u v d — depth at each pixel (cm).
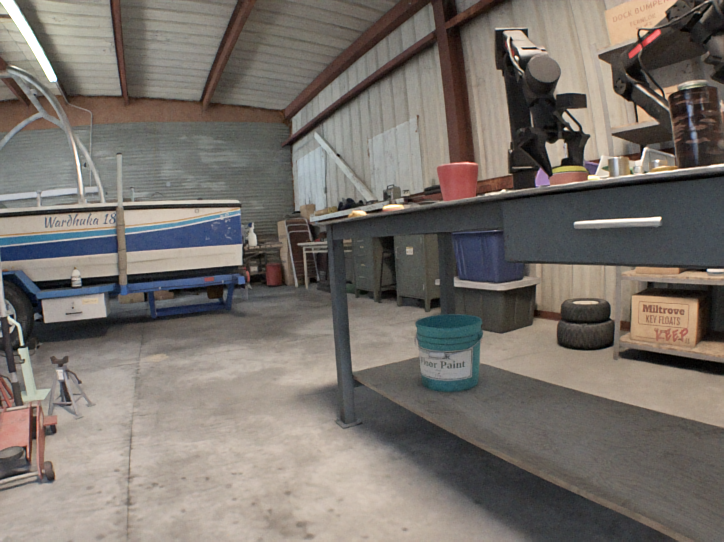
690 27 64.5
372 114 560.5
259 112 836.1
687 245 47.3
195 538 91.0
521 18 313.5
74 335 366.9
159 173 747.8
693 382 152.7
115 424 163.2
